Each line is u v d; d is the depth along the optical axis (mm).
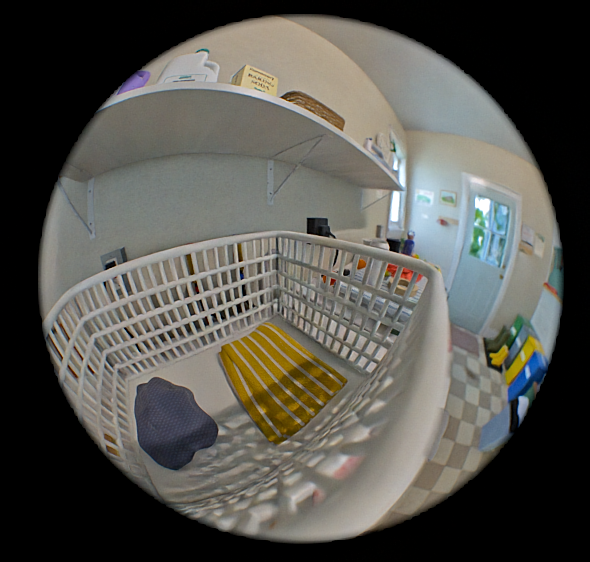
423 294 169
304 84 334
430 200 1472
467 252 1254
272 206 513
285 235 380
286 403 209
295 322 455
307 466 57
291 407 203
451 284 1529
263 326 372
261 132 245
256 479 88
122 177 154
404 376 68
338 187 713
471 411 418
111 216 170
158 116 77
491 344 896
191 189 316
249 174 412
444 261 1557
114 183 141
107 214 158
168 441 77
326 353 344
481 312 1167
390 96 675
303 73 291
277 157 414
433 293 99
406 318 346
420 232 1736
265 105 147
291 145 329
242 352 309
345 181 735
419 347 59
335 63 304
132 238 239
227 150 314
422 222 1669
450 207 1282
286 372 271
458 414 481
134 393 144
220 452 119
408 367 67
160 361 257
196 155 281
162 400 122
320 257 319
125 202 191
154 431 77
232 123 186
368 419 63
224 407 202
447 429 422
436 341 53
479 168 702
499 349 716
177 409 125
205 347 319
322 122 214
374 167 442
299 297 388
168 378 221
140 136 94
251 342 338
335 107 491
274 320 456
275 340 332
